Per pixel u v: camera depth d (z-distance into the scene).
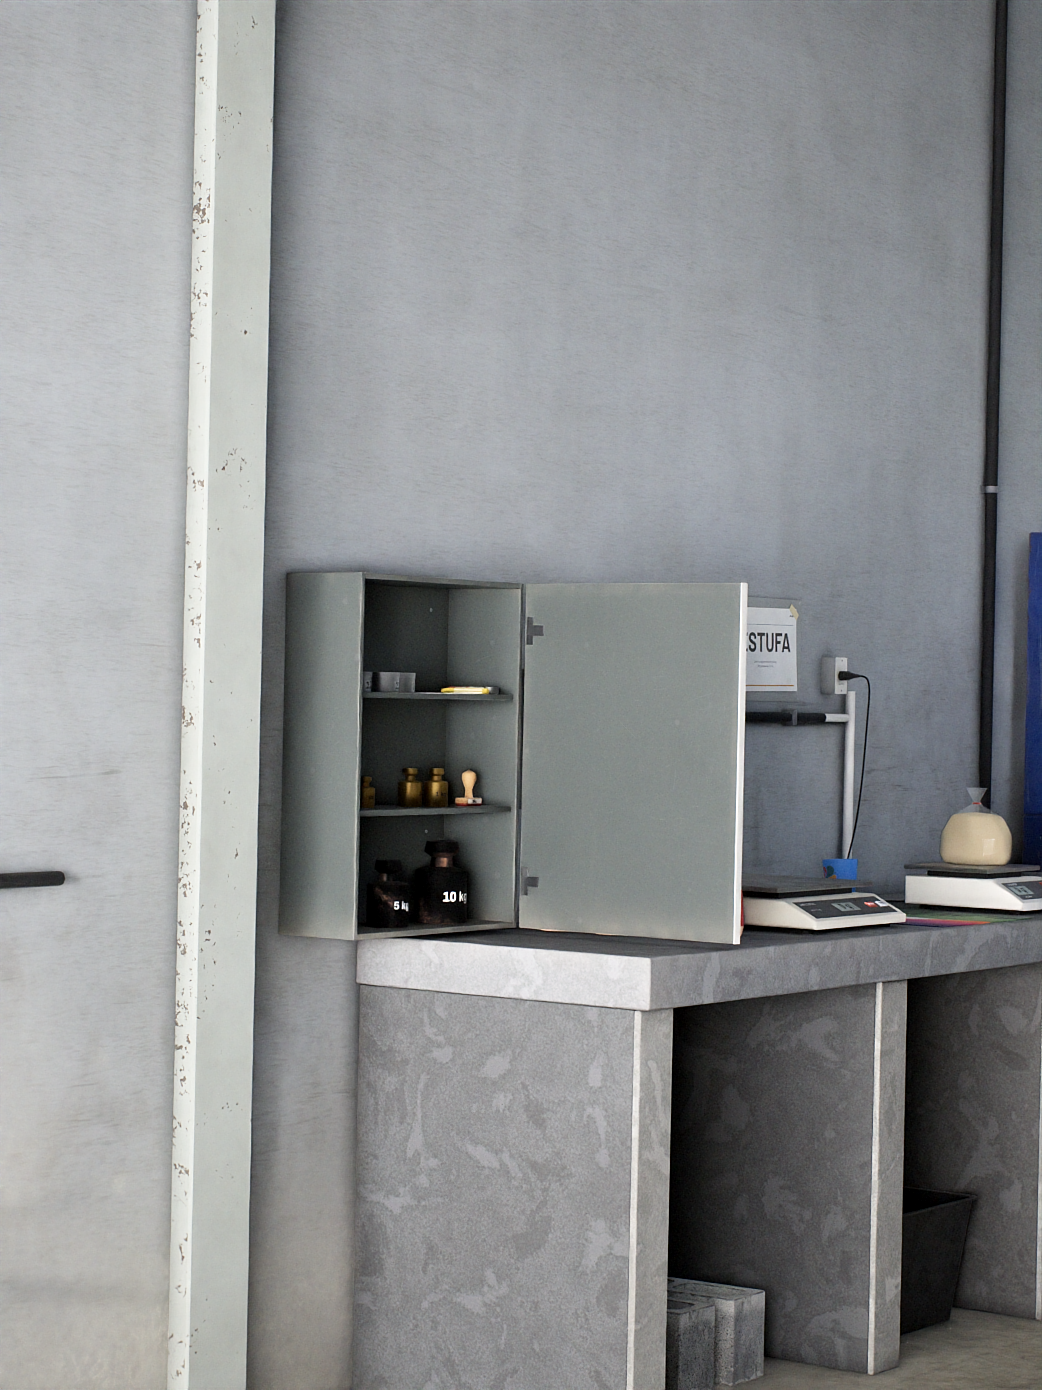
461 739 6.757
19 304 5.739
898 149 8.349
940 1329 7.407
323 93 6.426
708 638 6.369
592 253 7.211
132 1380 6.027
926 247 8.481
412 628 6.682
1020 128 8.912
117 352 5.949
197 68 6.108
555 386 7.102
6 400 5.716
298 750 6.327
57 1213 5.856
